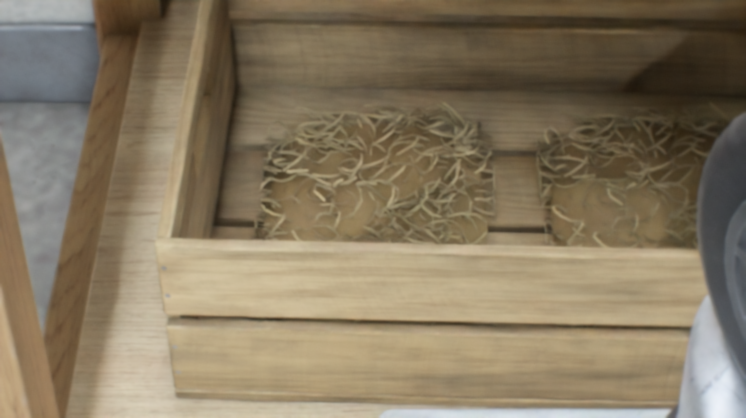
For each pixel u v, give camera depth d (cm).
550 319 133.1
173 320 136.4
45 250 178.6
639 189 150.4
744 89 162.6
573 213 151.0
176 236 133.8
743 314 61.7
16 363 116.2
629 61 161.2
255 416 140.0
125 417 140.2
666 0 156.5
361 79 164.3
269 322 136.0
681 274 129.3
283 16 174.4
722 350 65.5
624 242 146.7
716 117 161.3
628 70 161.9
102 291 149.6
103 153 164.2
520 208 153.8
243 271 131.5
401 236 146.9
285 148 159.4
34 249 178.7
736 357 63.8
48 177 185.9
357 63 163.1
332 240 146.9
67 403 143.7
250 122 162.3
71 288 152.5
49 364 146.6
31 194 184.2
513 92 164.3
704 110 162.0
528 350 135.5
